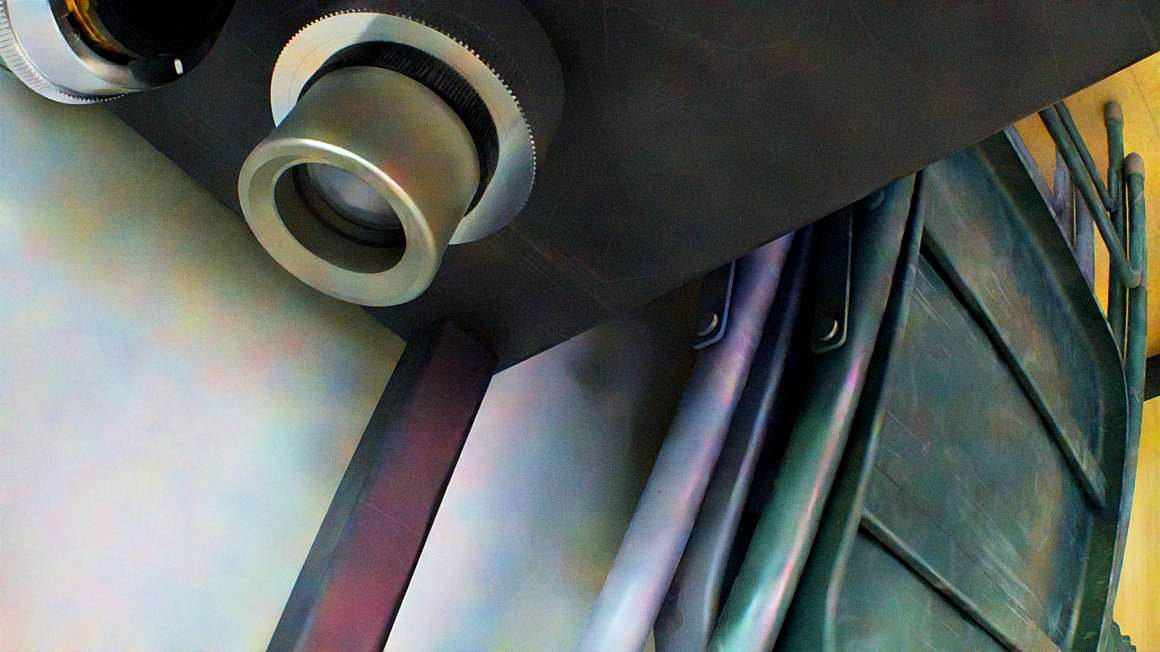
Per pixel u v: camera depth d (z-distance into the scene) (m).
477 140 0.142
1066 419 0.468
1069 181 0.732
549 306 0.229
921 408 0.361
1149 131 0.777
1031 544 0.425
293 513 0.255
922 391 0.364
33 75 0.121
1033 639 0.395
